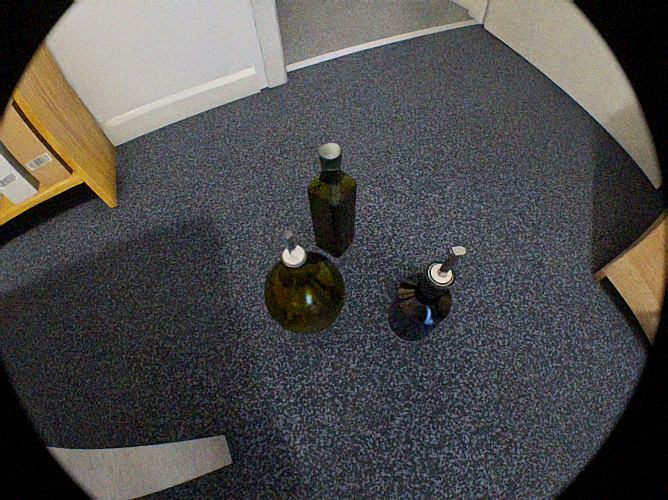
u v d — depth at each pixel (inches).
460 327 20.05
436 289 13.90
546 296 20.63
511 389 17.80
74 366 19.98
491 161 27.38
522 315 20.11
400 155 28.33
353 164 28.10
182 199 27.25
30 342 20.95
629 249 17.45
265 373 19.36
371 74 35.44
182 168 29.29
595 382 17.32
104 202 27.83
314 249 23.78
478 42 38.83
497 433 16.62
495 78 34.20
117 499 6.95
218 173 28.59
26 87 16.98
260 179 27.86
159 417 18.19
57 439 17.23
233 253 24.04
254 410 18.25
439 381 18.45
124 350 20.51
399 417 17.58
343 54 37.92
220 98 33.47
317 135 30.41
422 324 16.00
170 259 24.12
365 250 23.46
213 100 33.29
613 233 22.77
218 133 31.58
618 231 22.83
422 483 15.68
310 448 17.03
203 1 25.35
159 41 26.41
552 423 16.49
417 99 32.52
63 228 26.60
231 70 31.96
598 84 27.54
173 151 30.69
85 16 21.38
